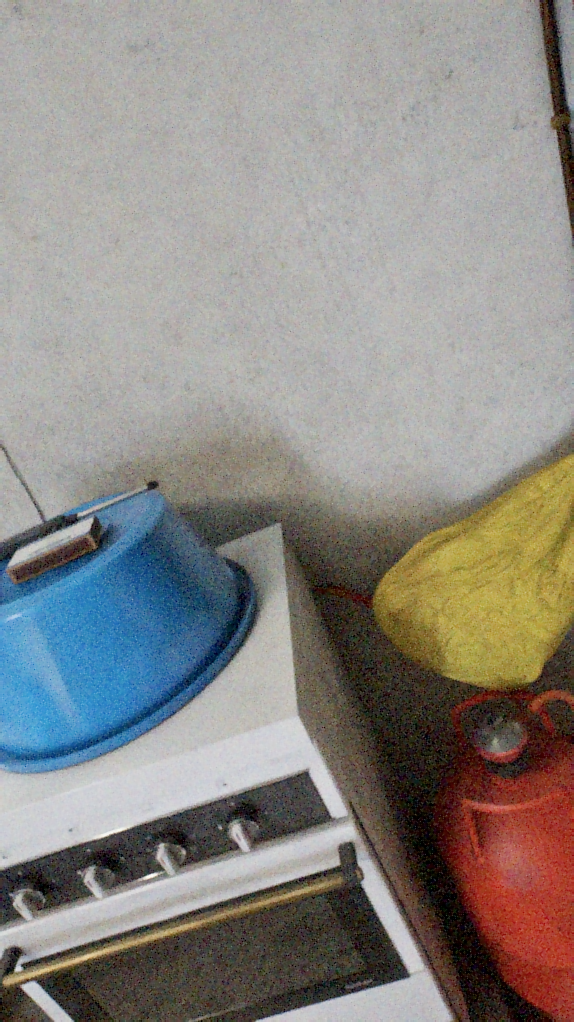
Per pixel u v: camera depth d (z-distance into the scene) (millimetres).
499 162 864
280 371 975
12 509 1053
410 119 839
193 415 999
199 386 979
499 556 946
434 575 957
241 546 1027
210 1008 959
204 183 860
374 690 1247
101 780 651
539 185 878
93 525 760
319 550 1111
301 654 773
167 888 737
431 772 1350
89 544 730
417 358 974
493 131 849
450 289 933
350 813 718
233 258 902
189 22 785
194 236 888
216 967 964
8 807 671
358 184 869
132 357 956
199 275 910
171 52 797
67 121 823
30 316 924
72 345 944
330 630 1183
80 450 1014
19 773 717
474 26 800
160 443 1016
